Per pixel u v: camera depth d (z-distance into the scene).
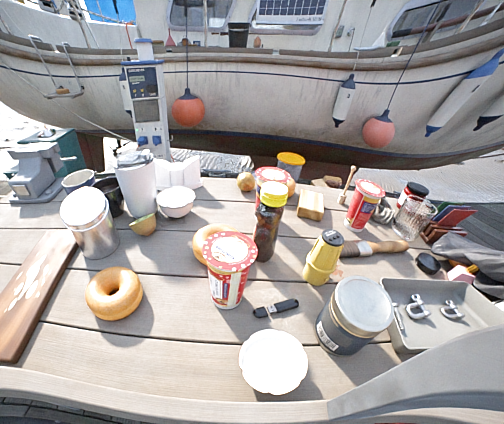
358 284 0.293
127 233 0.482
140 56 1.461
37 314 0.330
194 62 1.808
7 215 0.538
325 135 2.392
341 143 2.493
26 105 2.454
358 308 0.268
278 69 1.792
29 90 2.231
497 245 1.815
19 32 2.019
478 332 0.074
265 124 2.359
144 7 1.840
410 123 2.104
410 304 0.359
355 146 2.509
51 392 0.190
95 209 0.365
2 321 0.312
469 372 0.076
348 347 0.286
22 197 0.563
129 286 0.343
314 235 0.492
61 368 0.288
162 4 1.821
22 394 0.219
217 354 0.319
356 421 0.215
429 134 2.075
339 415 0.165
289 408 0.193
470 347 0.076
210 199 0.571
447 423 0.213
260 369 0.298
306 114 2.149
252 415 0.190
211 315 0.361
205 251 0.297
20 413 0.893
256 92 1.998
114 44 1.976
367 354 0.314
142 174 0.424
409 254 0.465
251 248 0.303
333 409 0.178
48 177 0.597
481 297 0.347
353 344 0.277
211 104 2.171
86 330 0.333
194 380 0.293
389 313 0.260
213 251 0.297
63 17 1.898
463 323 0.342
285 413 0.190
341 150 2.644
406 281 0.373
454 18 1.848
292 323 0.353
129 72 1.519
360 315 0.261
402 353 0.301
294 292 0.392
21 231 0.490
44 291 0.357
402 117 2.043
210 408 0.194
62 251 0.422
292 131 2.411
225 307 0.362
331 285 0.403
